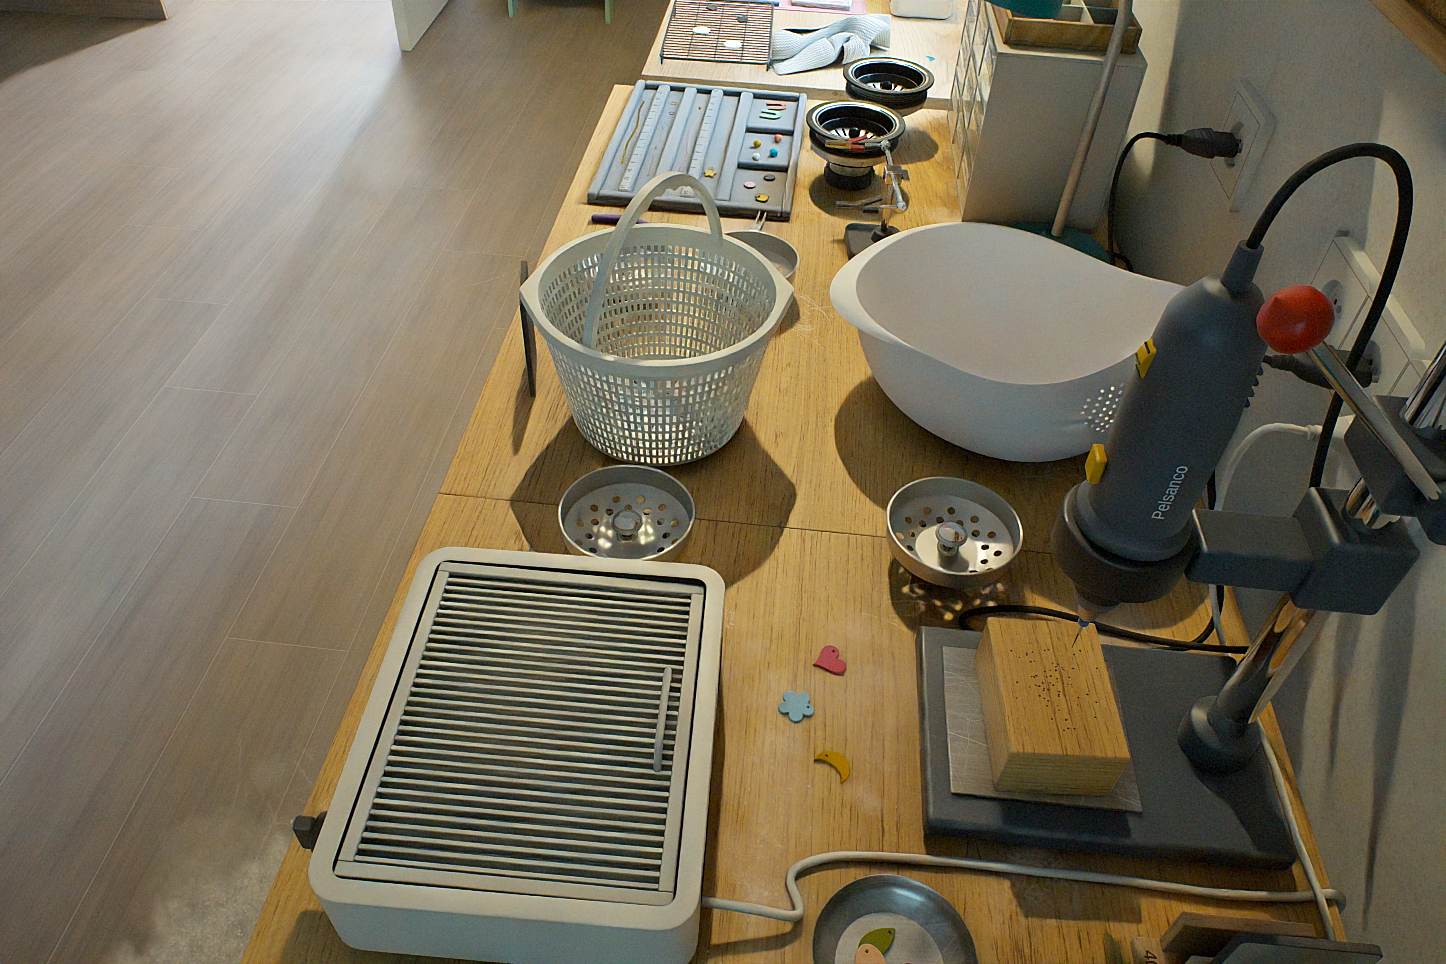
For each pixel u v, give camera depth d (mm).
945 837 620
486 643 624
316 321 2250
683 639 649
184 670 1583
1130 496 483
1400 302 641
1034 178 1110
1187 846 598
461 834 535
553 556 672
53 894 1323
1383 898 598
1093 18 1068
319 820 555
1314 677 700
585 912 504
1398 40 666
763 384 930
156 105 2999
